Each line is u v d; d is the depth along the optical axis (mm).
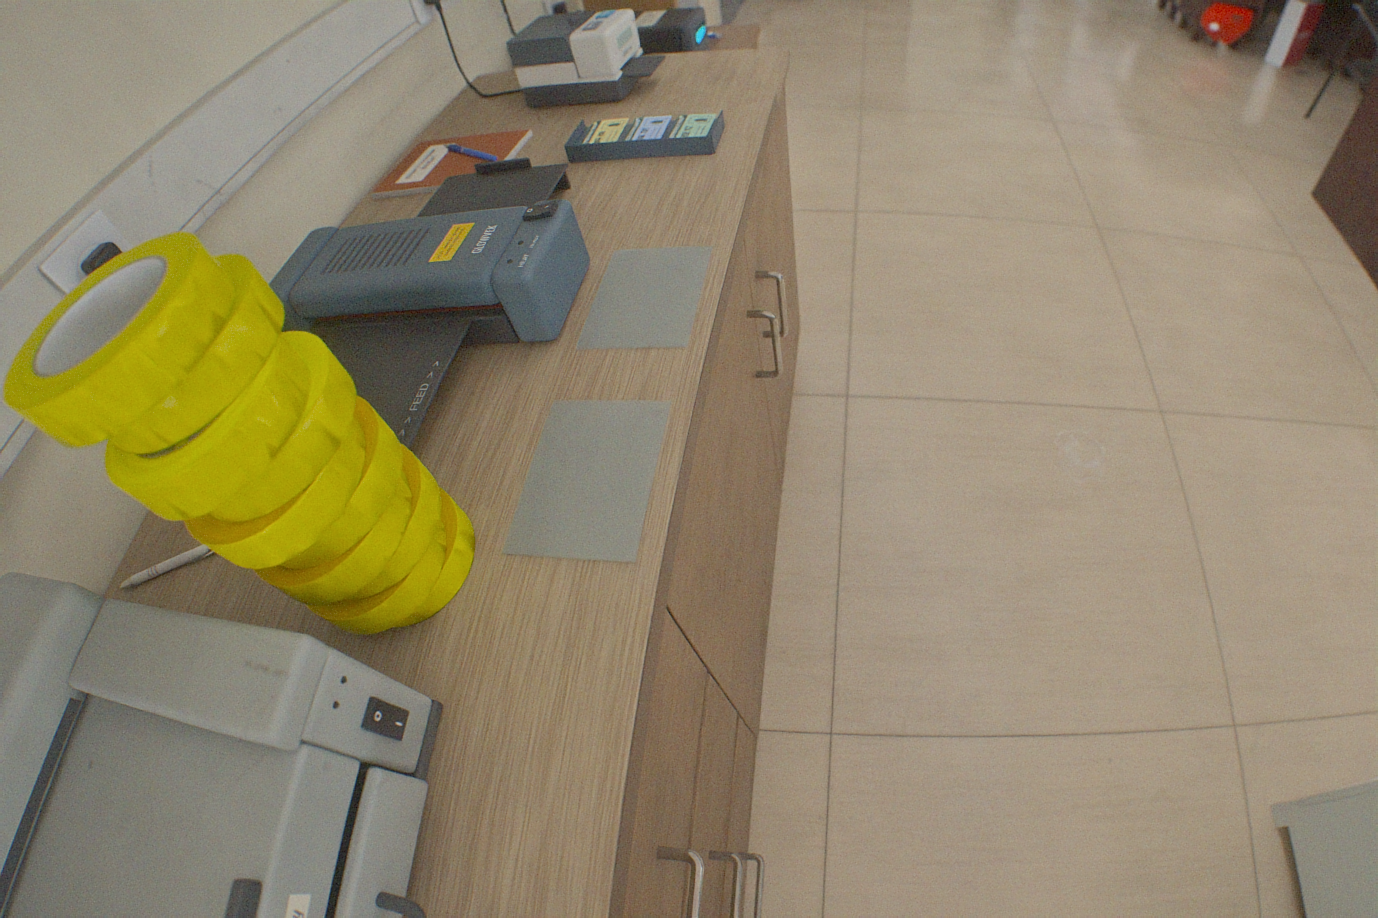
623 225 693
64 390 172
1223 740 1108
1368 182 1861
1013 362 1628
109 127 397
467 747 387
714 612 701
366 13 675
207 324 218
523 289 522
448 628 433
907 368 1612
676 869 527
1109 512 1388
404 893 314
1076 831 1033
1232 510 1390
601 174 760
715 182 738
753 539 966
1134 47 2994
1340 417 1551
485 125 870
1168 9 3512
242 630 274
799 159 2174
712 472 676
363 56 692
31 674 229
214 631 272
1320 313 1789
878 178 2101
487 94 929
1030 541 1351
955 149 2226
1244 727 1119
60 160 358
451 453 520
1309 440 1505
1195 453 1478
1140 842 1015
